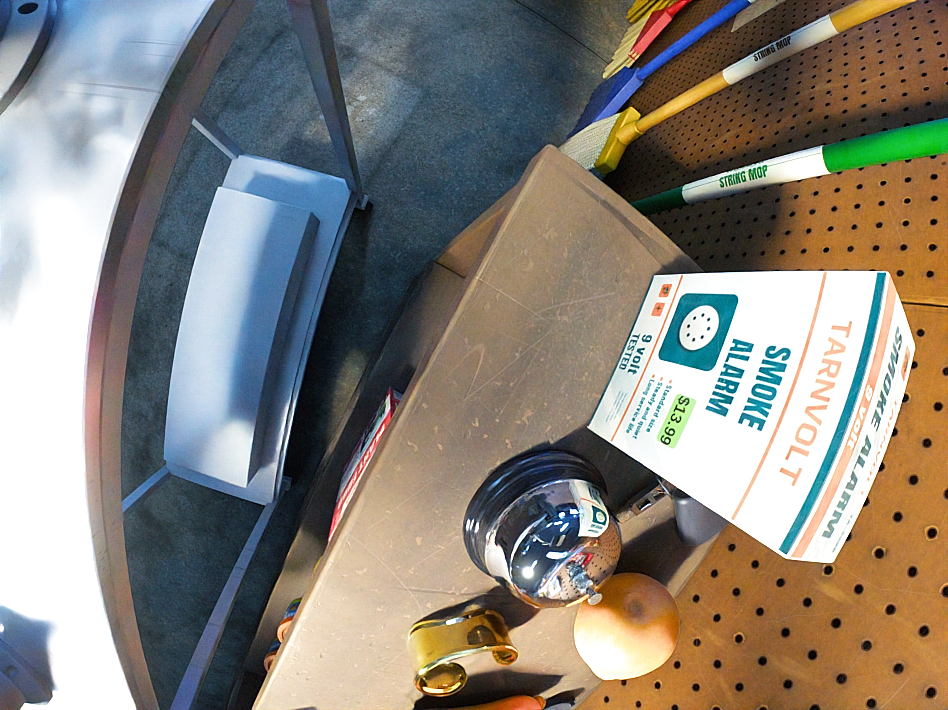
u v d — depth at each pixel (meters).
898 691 0.061
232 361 0.663
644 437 0.141
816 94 0.263
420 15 0.887
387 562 0.172
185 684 0.301
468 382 0.166
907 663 0.067
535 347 0.170
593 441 0.186
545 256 0.164
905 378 0.075
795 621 0.143
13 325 0.110
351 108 0.907
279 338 0.723
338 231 0.769
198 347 0.643
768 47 0.269
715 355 0.122
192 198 0.849
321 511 0.568
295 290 0.740
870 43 0.180
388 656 0.184
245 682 0.556
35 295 0.112
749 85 0.391
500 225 0.162
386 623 0.179
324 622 0.171
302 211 0.649
